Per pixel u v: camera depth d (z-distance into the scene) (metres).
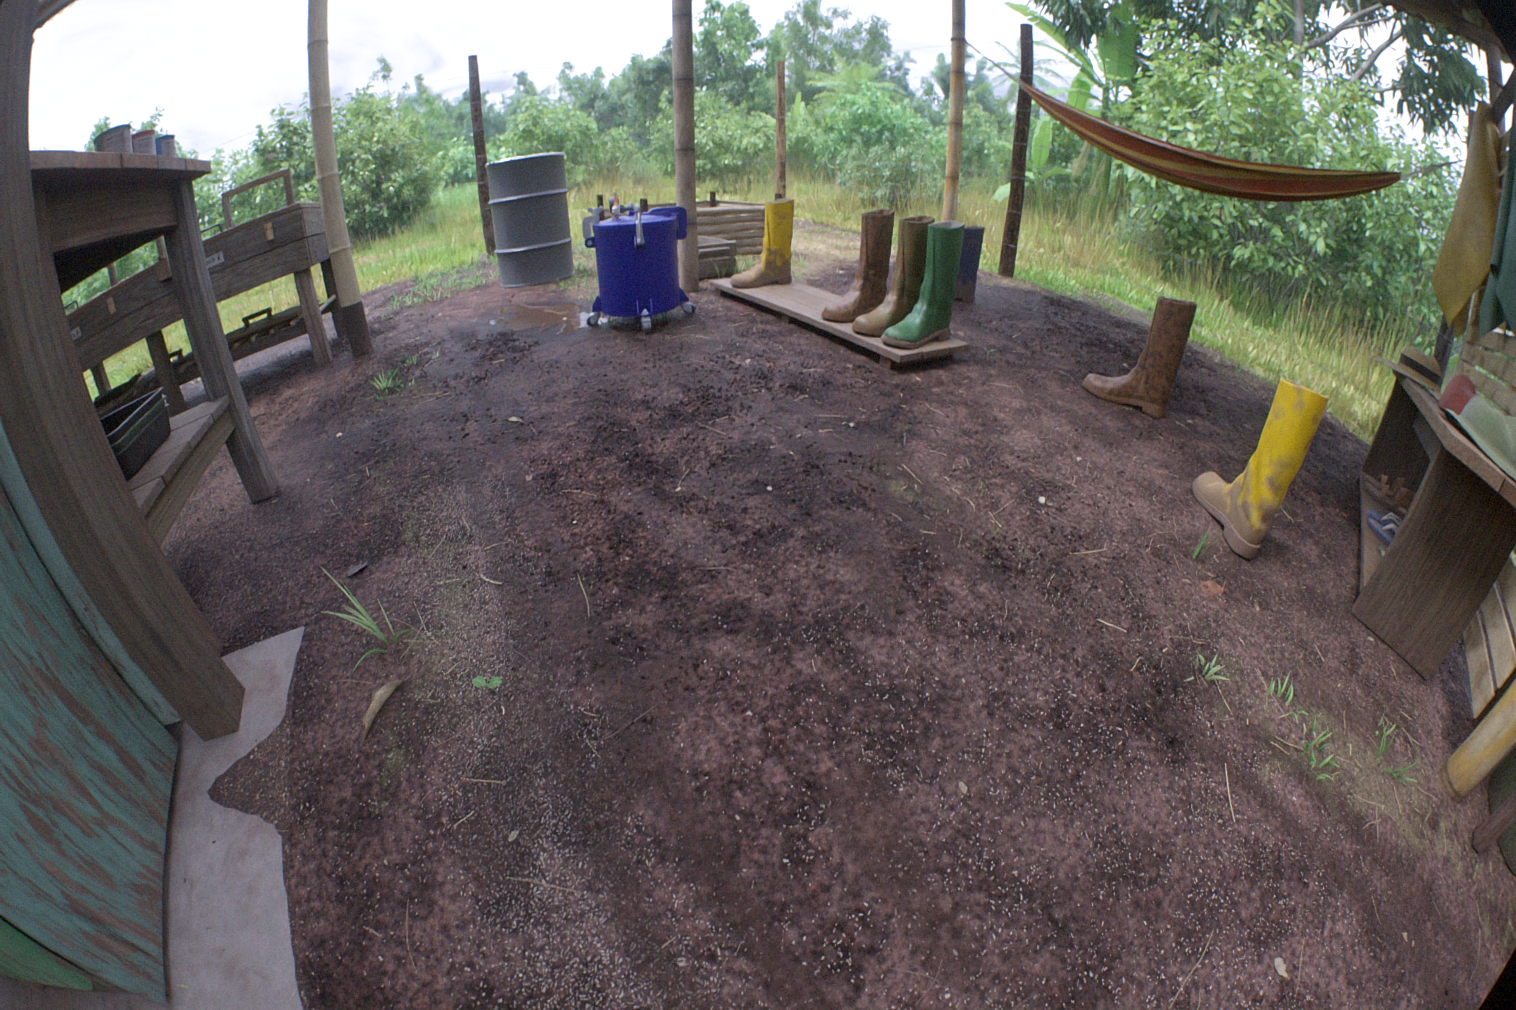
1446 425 0.339
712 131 12.946
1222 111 2.265
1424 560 0.422
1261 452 0.711
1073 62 5.769
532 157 2.343
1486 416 0.258
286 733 0.513
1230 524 0.807
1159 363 1.231
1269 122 2.373
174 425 0.714
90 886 0.150
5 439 0.174
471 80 3.048
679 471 1.035
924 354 1.473
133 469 0.531
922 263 1.517
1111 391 1.369
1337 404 1.691
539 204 2.505
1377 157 1.506
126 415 0.599
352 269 1.716
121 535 0.341
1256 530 0.733
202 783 0.413
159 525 0.514
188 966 0.213
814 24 30.876
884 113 14.331
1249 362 2.104
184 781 0.402
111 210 0.347
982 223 5.749
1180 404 1.414
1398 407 0.808
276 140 6.831
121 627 0.340
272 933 0.296
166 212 0.527
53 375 0.223
